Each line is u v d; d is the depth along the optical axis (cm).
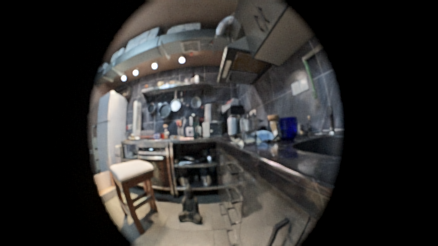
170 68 192.2
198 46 127.5
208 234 71.0
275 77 79.5
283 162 12.2
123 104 161.5
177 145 188.6
